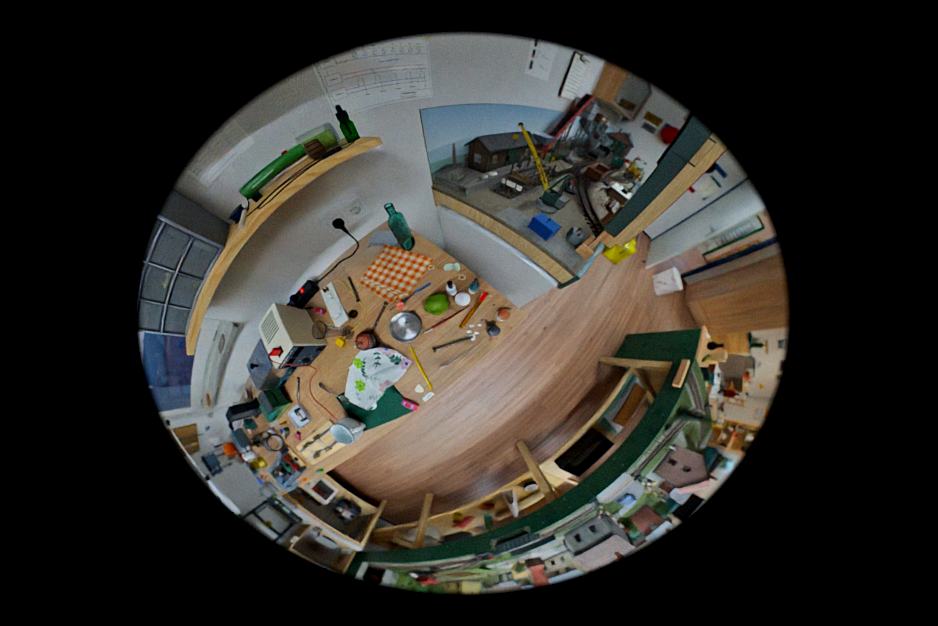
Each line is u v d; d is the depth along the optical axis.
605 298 1.315
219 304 0.189
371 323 0.458
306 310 0.457
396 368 0.420
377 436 0.382
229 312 0.232
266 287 0.327
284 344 0.294
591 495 0.267
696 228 0.630
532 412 1.111
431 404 1.129
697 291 1.113
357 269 0.496
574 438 0.748
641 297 1.326
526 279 0.687
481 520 0.555
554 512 0.277
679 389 0.357
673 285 1.058
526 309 1.286
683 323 1.260
